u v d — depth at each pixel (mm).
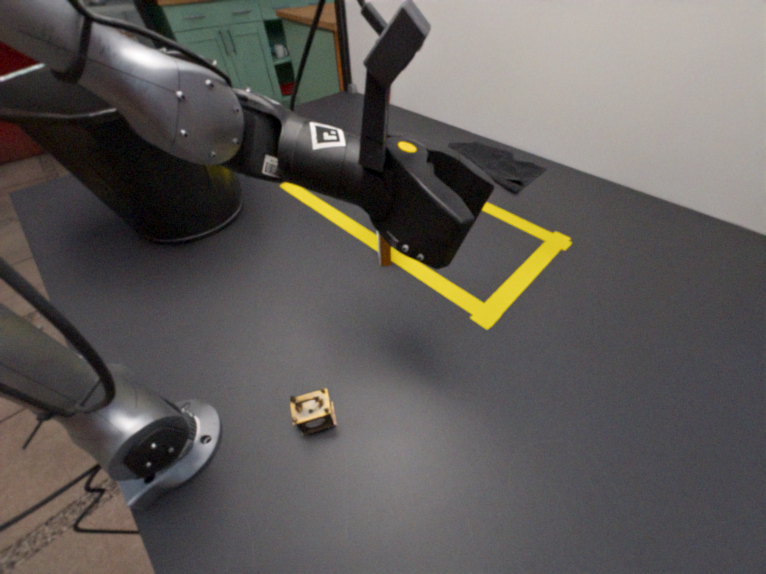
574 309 520
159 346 471
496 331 490
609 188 771
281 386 429
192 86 208
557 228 664
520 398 419
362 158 264
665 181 718
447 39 884
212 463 366
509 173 810
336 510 337
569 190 765
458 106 975
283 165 283
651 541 320
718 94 589
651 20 596
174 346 471
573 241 636
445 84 964
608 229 663
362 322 501
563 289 549
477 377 439
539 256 605
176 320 503
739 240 640
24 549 902
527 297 537
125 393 276
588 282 560
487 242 633
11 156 2422
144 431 270
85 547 904
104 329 491
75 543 910
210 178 567
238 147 256
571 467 365
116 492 995
